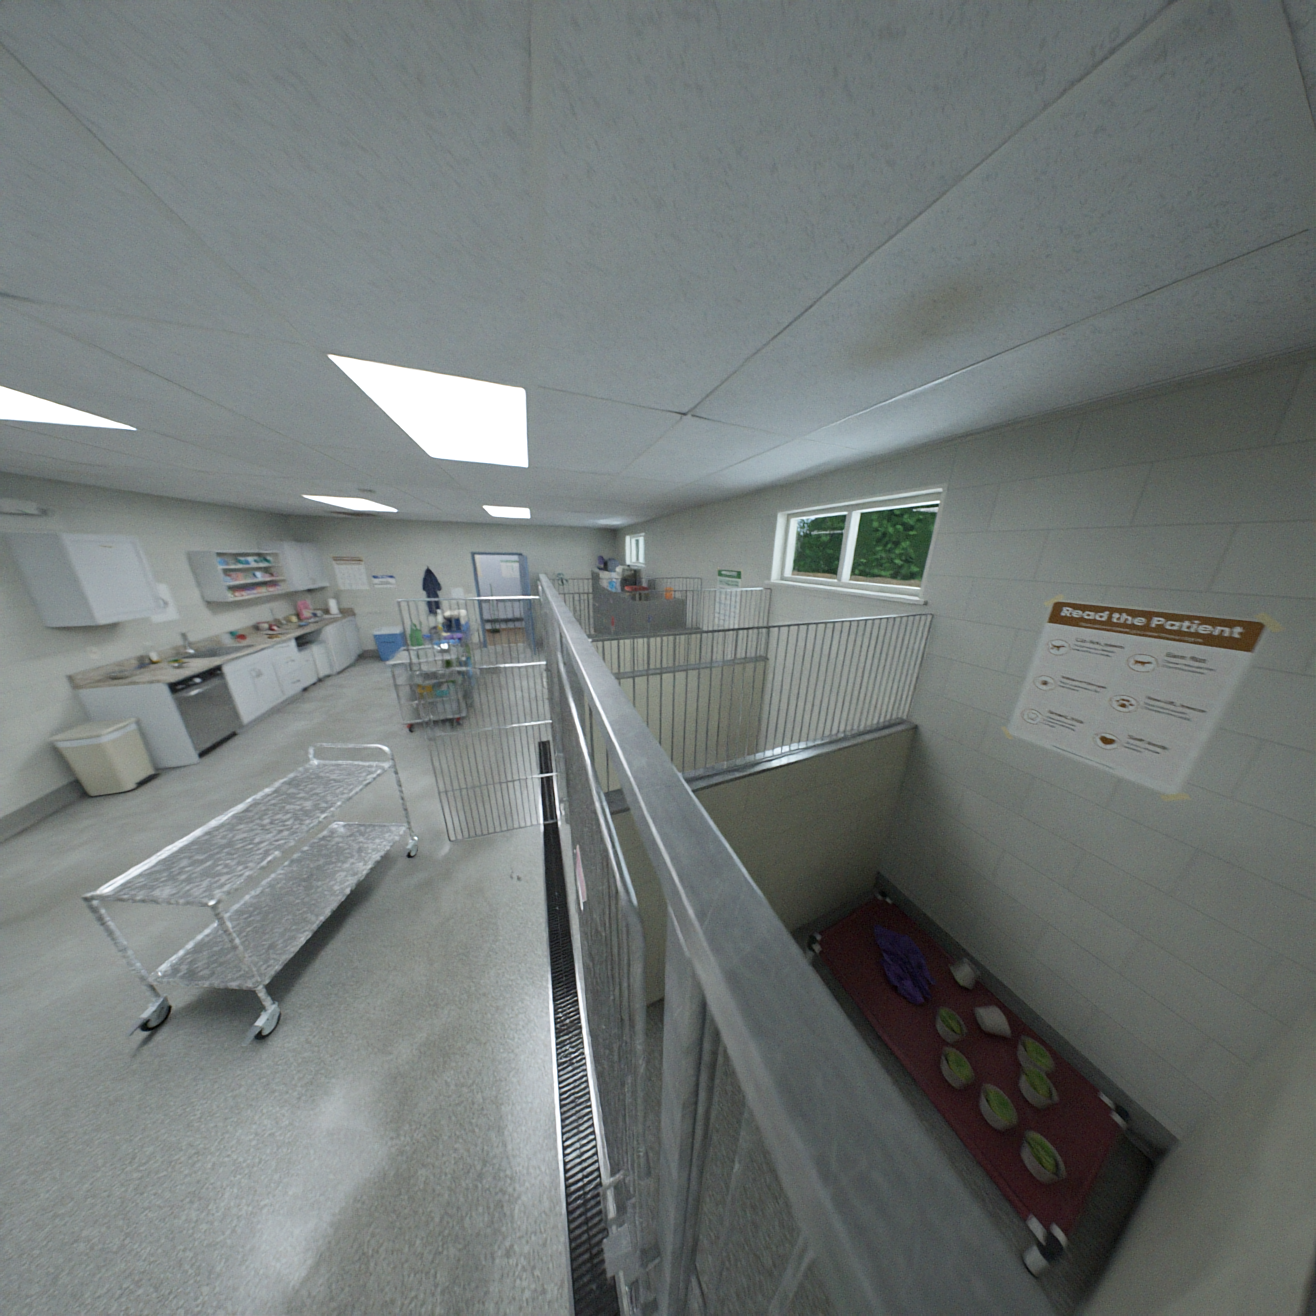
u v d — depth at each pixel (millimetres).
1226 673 937
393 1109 1196
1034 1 307
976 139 423
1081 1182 958
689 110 406
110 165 447
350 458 2041
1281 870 872
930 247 584
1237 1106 843
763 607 2927
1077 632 1215
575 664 708
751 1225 992
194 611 3788
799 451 1773
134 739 2776
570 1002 1533
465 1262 916
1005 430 1355
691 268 646
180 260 616
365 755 3363
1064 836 1286
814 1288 892
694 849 241
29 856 2080
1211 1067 985
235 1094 1199
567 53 357
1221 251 553
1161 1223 787
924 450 1644
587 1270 914
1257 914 908
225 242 581
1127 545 1091
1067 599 1234
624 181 491
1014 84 368
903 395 1126
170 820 2451
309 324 810
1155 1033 1091
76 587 2547
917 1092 1269
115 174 462
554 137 436
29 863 2033
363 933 1781
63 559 2483
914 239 570
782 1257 939
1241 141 401
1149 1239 785
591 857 534
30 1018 1339
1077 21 317
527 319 797
